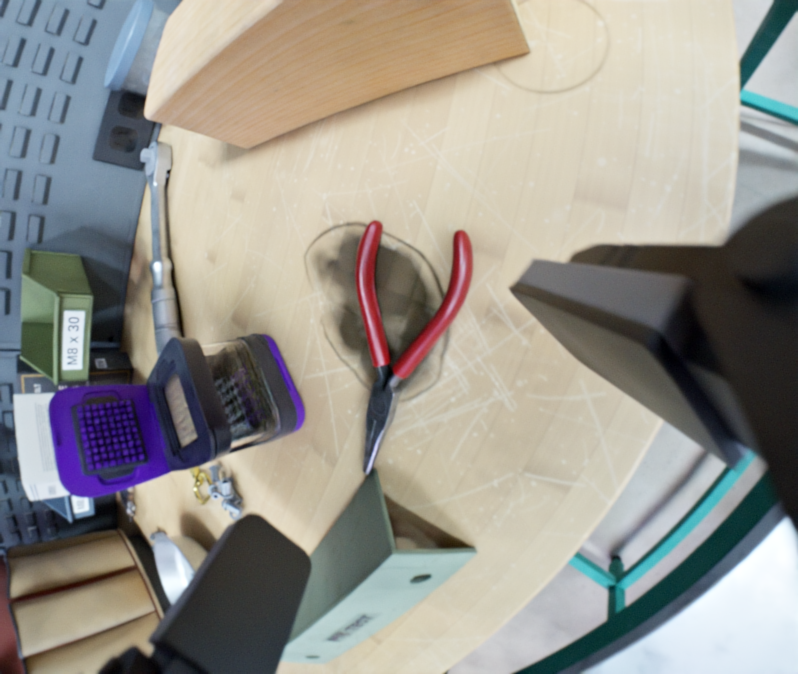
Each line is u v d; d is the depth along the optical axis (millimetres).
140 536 386
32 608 171
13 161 302
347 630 114
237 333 239
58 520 399
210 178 297
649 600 102
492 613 86
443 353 134
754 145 436
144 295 391
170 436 168
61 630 169
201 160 317
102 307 425
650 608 96
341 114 194
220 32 129
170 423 172
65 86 323
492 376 118
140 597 262
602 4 95
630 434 77
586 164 103
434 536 117
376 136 174
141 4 267
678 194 77
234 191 265
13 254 323
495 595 89
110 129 375
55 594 206
